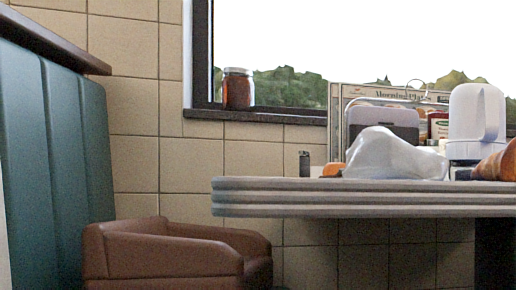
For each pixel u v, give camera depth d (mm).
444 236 1620
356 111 1210
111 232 956
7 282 803
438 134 1344
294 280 1453
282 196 397
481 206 462
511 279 747
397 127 1244
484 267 742
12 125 842
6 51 837
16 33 896
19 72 871
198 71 1428
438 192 447
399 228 1564
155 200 1318
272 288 1343
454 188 451
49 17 1224
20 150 860
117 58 1278
